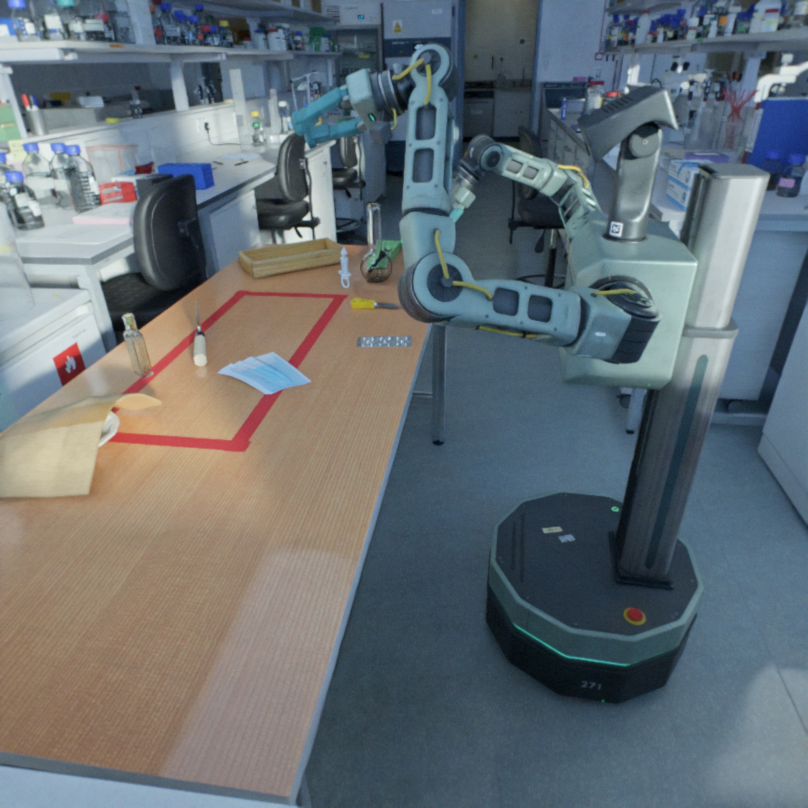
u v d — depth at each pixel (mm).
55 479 903
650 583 1408
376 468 943
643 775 1287
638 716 1402
